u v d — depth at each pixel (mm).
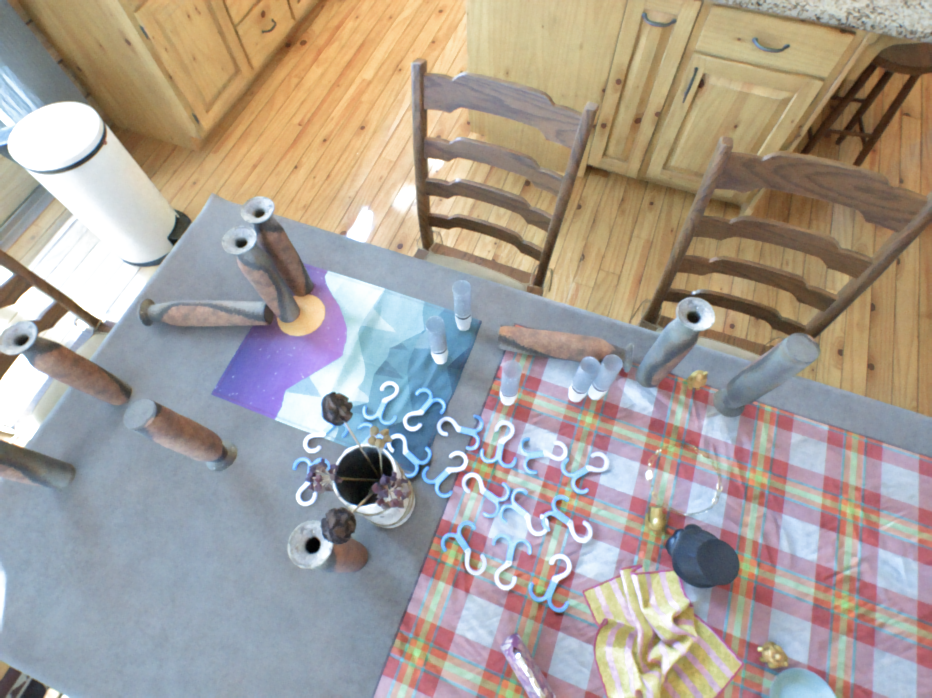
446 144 1386
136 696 947
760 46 1635
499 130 2378
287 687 950
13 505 1101
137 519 1084
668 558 1027
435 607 999
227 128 2641
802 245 1235
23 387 2049
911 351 2024
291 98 2725
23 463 997
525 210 1446
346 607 1004
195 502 1096
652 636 956
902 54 1877
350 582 1023
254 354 1242
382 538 1057
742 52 1699
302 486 1097
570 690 936
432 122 2624
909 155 2454
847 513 1055
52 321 1502
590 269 2222
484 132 2421
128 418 866
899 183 2384
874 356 2018
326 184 2464
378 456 929
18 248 2344
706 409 1156
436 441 1141
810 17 1527
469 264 1638
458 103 1298
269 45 2666
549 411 1163
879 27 1488
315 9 3046
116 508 1095
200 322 1236
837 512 1056
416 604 1002
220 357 1241
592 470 1096
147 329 1279
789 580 1004
